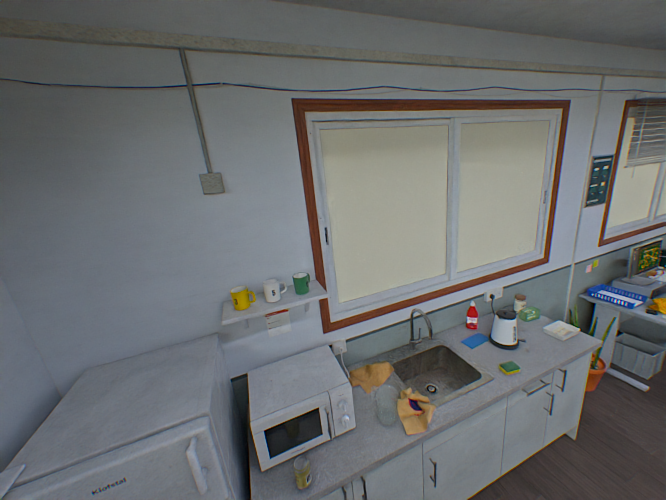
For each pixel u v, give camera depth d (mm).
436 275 1959
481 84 1656
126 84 1026
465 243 1952
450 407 1375
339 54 1269
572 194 2268
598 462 1871
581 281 2644
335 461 1172
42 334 1101
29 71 925
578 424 2138
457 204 1825
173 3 1026
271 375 1347
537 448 1819
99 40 952
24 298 1054
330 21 1249
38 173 990
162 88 1064
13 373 986
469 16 1425
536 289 2382
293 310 1511
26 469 754
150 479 799
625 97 2241
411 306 1852
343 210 1556
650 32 1888
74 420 901
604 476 1790
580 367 1794
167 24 1033
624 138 2474
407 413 1360
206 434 836
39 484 715
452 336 1932
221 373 1215
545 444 1852
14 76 915
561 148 2054
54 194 1019
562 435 2066
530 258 2250
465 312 2084
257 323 1446
